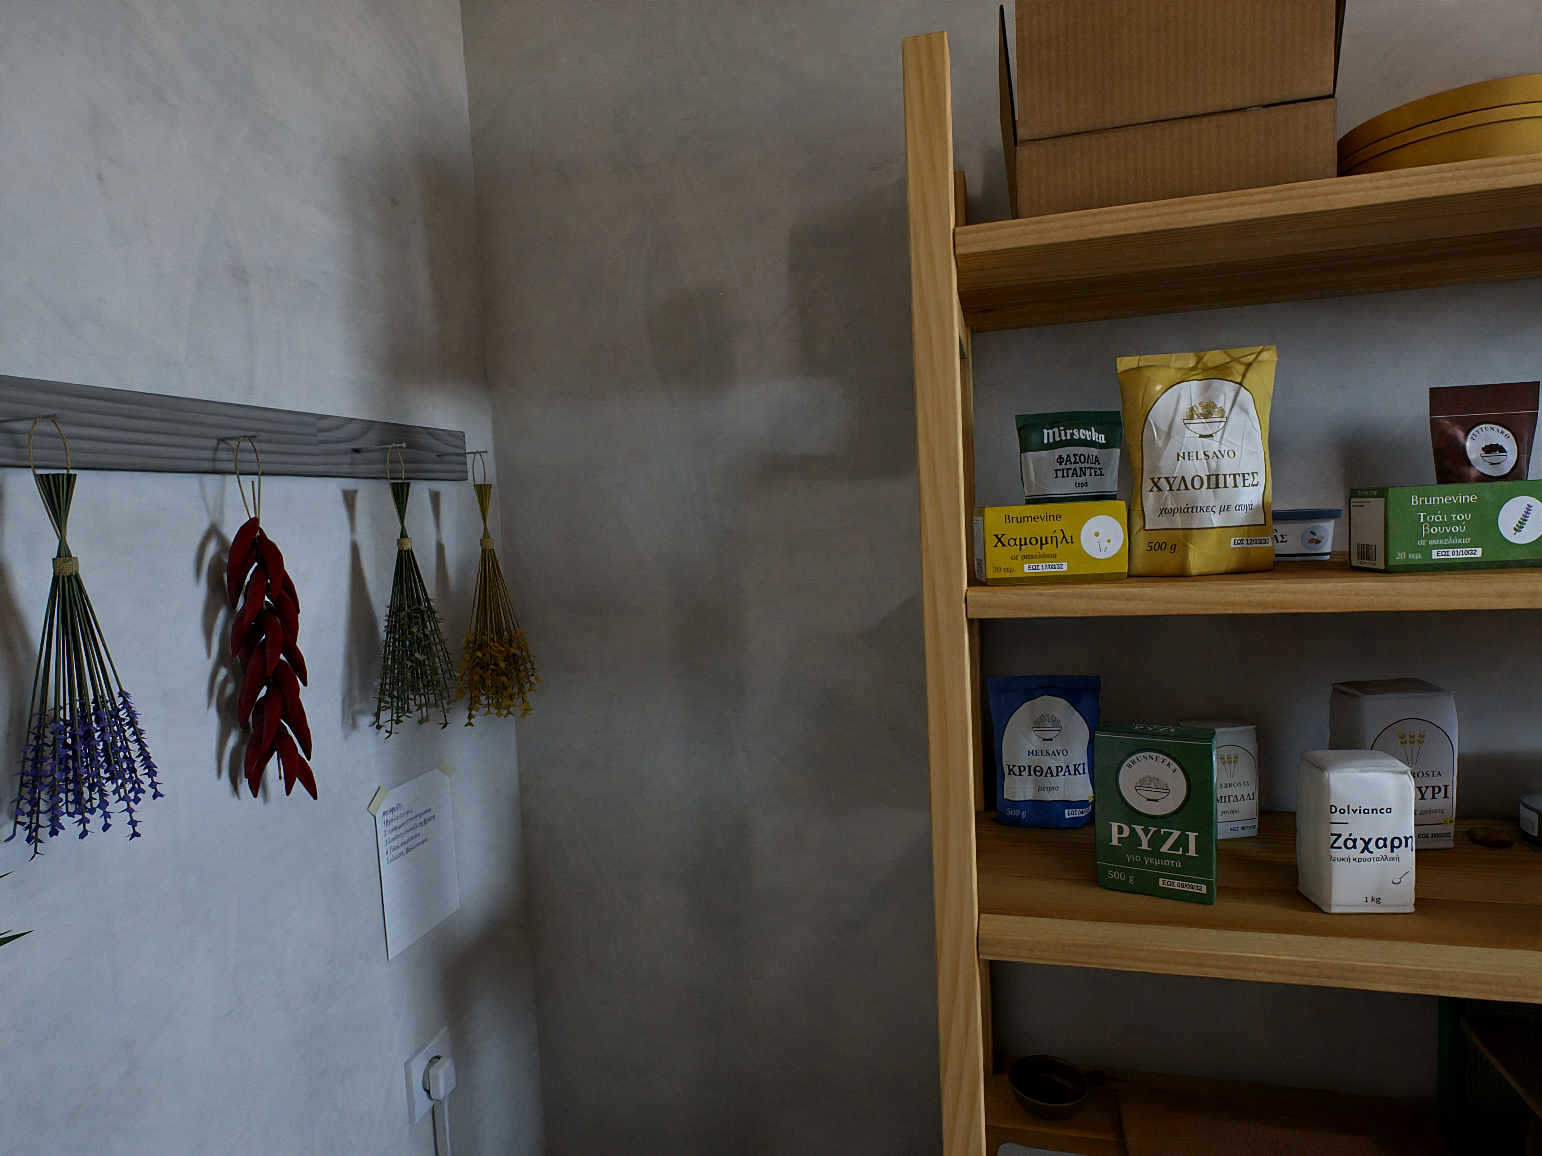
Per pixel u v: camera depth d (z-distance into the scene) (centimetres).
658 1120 139.0
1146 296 99.0
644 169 125.3
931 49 77.4
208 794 86.1
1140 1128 104.9
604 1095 141.1
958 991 84.6
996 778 120.5
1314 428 106.9
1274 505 108.7
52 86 73.7
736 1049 134.4
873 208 117.8
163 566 82.2
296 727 87.8
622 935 137.6
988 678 111.8
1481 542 77.4
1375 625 107.1
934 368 79.8
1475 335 101.8
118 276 78.8
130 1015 77.9
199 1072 84.3
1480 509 77.2
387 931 109.5
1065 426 102.8
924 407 80.3
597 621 133.7
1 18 70.1
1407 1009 110.1
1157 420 84.4
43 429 70.3
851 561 122.9
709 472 127.0
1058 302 99.8
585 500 132.4
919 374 80.2
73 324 74.8
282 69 97.6
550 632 136.0
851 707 124.8
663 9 122.5
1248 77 76.1
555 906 140.2
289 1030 94.8
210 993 85.7
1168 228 73.9
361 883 105.8
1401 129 79.9
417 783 115.9
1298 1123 104.4
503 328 133.3
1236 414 83.5
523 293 131.9
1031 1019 122.4
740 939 132.5
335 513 103.4
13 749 69.4
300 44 100.2
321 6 103.5
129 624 78.8
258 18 94.6
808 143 119.1
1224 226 73.9
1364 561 81.7
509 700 116.0
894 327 118.5
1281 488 108.4
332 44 105.1
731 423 125.5
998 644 118.8
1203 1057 116.9
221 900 87.1
